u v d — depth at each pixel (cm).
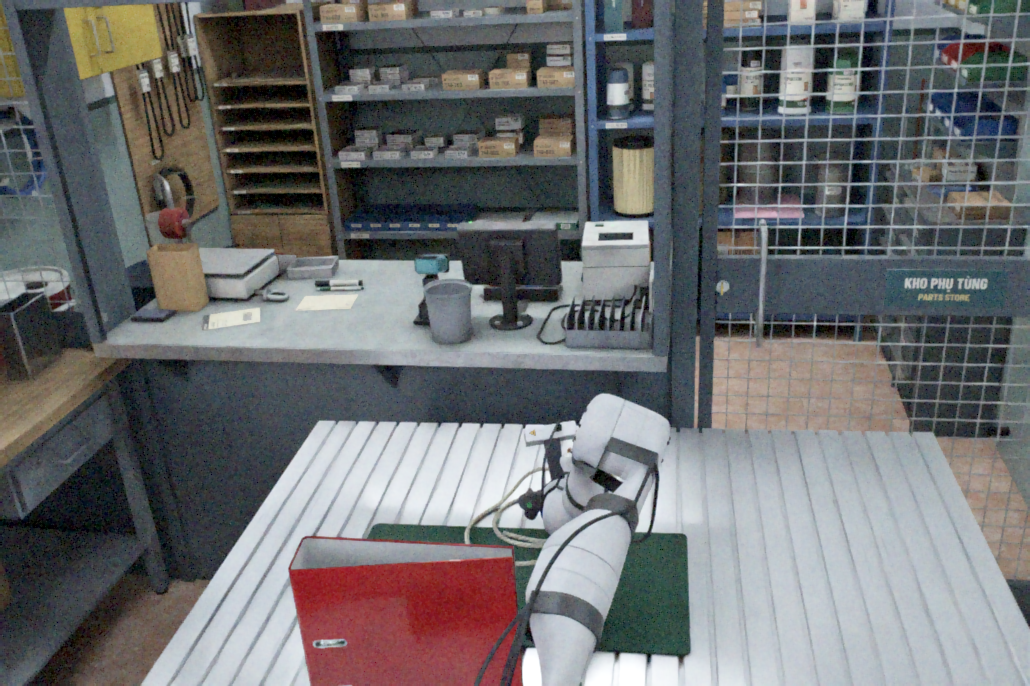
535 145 427.5
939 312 224.4
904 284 222.8
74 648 276.3
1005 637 150.8
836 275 225.0
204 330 250.3
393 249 504.1
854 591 162.3
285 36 465.0
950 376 344.5
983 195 329.3
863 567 167.9
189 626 163.8
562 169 470.5
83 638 280.1
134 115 385.4
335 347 235.7
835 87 395.8
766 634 154.1
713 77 211.2
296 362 262.4
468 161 432.8
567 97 455.5
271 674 152.2
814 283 226.7
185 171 424.3
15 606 263.2
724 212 433.0
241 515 288.4
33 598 266.0
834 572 167.1
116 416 269.9
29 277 304.3
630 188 428.0
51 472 243.1
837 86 395.1
